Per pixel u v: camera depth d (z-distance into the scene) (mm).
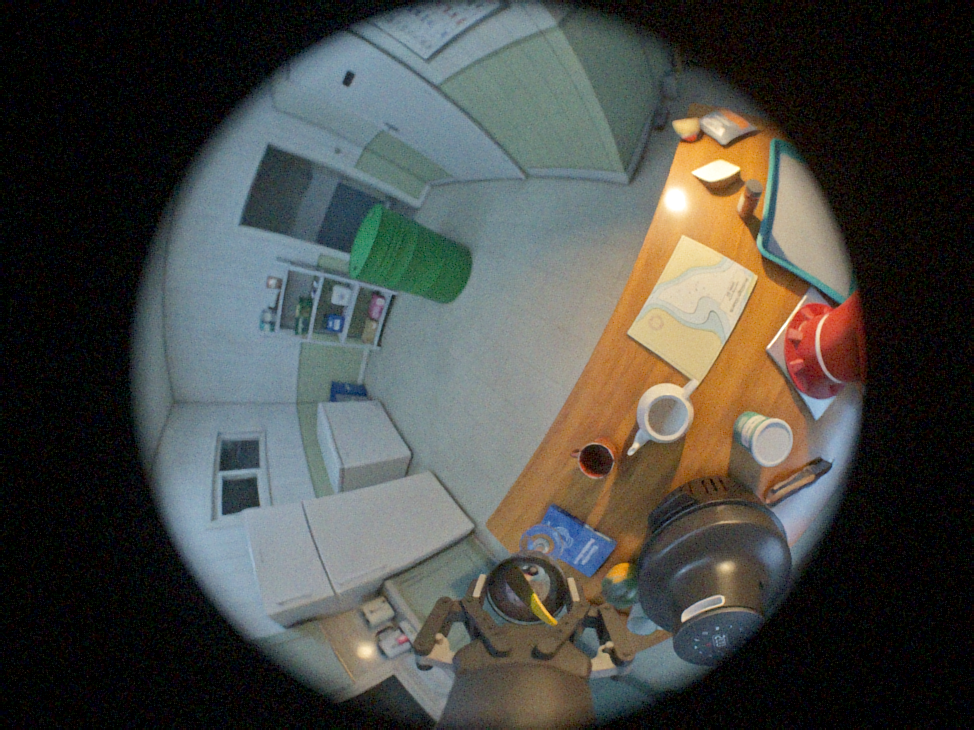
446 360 2055
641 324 490
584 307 1312
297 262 1920
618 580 382
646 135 949
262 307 1834
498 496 1630
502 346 1677
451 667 70
